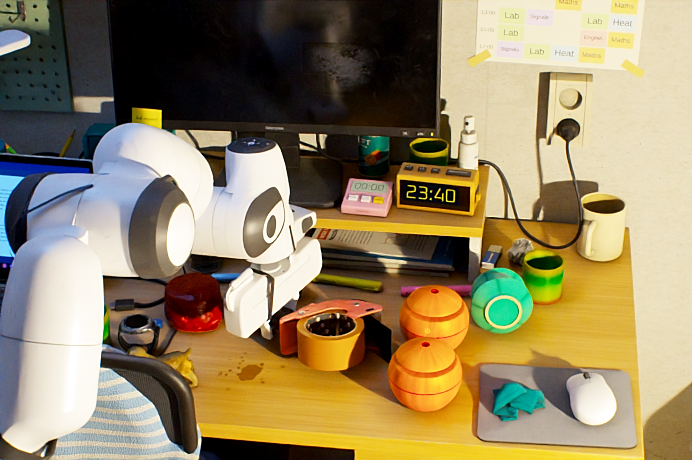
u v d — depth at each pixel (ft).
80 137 7.993
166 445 5.957
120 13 7.022
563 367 6.503
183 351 6.691
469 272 7.166
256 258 6.359
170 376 5.690
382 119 7.102
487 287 6.630
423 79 6.977
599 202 7.416
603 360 6.545
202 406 6.297
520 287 6.634
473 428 6.111
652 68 7.210
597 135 7.462
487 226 7.710
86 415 4.574
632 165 7.520
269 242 6.038
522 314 6.666
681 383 8.204
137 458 5.987
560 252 7.442
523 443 6.000
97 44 7.663
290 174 7.475
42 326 4.445
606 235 7.239
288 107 7.138
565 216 7.750
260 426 6.158
